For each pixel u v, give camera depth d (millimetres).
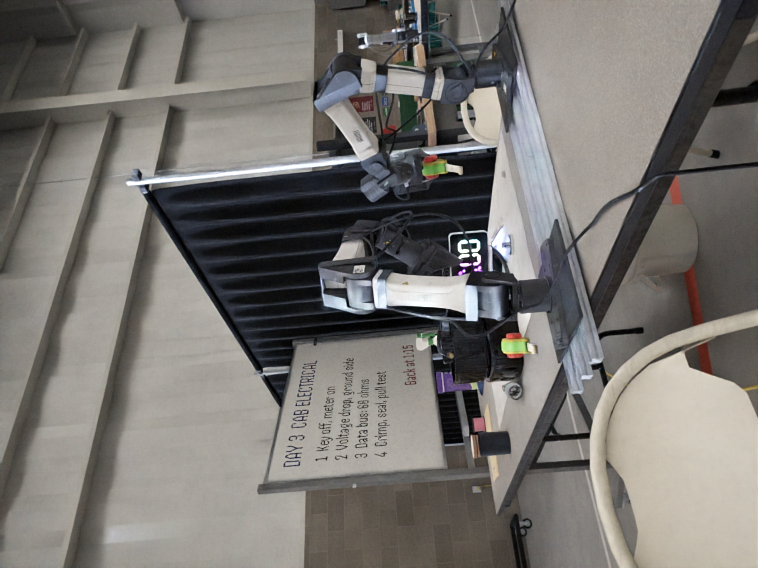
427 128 3006
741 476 759
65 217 9970
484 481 6760
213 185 3068
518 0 1254
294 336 4393
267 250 3498
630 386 865
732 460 772
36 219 10008
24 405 7900
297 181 3053
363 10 12247
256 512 6921
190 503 7056
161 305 8762
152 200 3082
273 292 3951
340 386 3386
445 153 3210
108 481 7354
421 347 2499
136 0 12400
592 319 932
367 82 1325
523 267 1451
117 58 12397
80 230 9640
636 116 702
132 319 8622
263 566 6604
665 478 803
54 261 9449
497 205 1744
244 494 7051
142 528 6965
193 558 6753
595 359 902
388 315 4213
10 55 12739
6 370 8401
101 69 12155
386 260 3620
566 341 1002
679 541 762
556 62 1013
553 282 962
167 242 9433
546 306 1032
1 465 7384
